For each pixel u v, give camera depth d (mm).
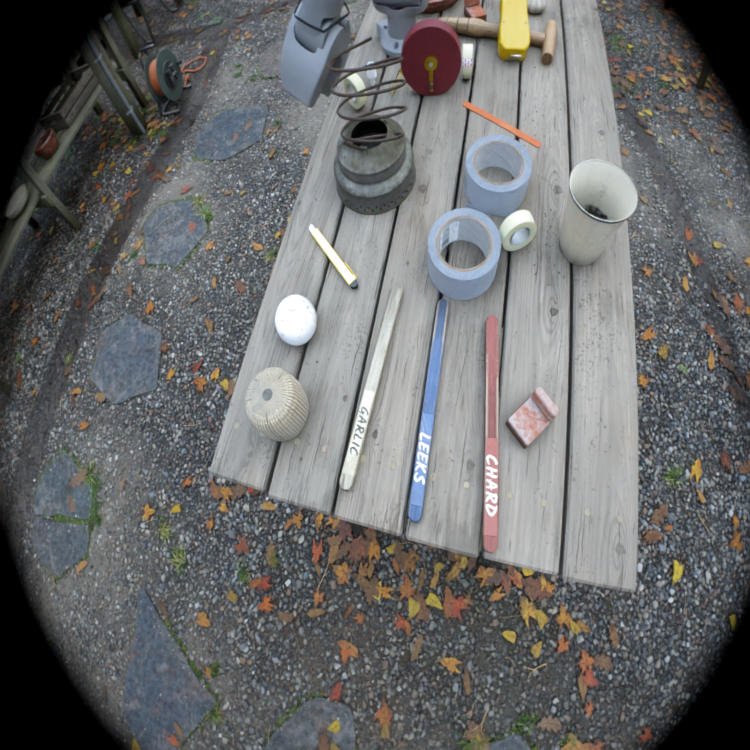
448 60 651
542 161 626
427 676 1081
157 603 1238
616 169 478
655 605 1050
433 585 1160
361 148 569
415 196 631
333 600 1184
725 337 1302
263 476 501
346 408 519
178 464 1408
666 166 1602
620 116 1739
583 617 1078
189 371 1541
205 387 1500
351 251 608
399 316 558
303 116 1988
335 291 586
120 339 1635
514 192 561
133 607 1235
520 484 459
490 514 440
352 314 569
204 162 1976
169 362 1562
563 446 467
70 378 1610
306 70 560
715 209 1500
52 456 1490
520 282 552
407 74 683
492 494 447
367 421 497
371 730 1047
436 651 1098
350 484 472
